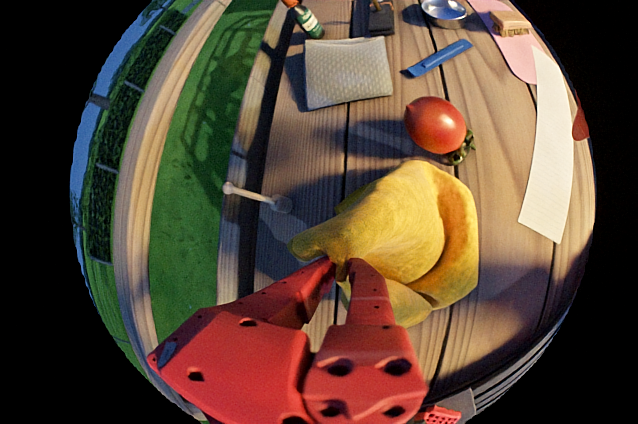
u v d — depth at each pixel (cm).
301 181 32.8
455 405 13.7
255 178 45.8
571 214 16.3
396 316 15.2
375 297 7.5
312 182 32.0
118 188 20.3
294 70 38.6
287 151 35.0
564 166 17.6
